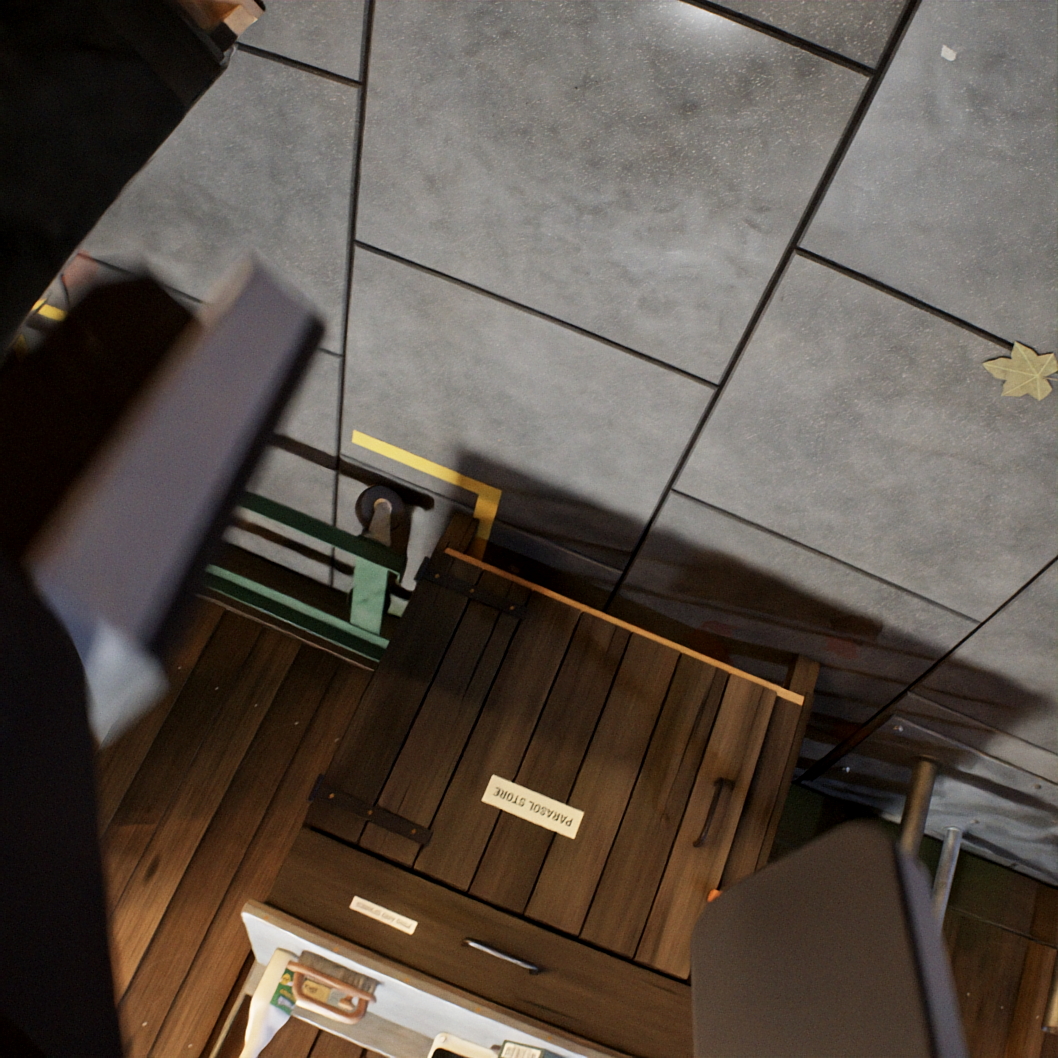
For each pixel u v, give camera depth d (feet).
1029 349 4.605
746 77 4.107
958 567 5.991
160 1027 7.355
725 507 6.362
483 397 6.363
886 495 5.755
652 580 7.252
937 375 4.959
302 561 8.902
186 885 7.866
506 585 7.136
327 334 0.236
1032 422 4.946
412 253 5.611
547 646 6.982
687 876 6.432
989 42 3.582
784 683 7.351
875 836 0.318
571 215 5.027
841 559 6.340
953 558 5.947
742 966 0.323
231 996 7.556
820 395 5.361
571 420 6.241
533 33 4.291
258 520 8.615
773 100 4.146
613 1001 6.039
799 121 4.178
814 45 3.898
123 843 7.920
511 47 4.385
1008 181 4.009
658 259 5.051
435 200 5.253
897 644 6.806
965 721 7.218
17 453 0.169
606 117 4.510
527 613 7.066
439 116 4.820
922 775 7.687
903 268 4.556
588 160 4.732
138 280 0.220
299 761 8.424
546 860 6.366
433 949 6.039
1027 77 3.628
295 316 0.230
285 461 7.743
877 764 8.084
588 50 4.269
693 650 7.779
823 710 7.789
